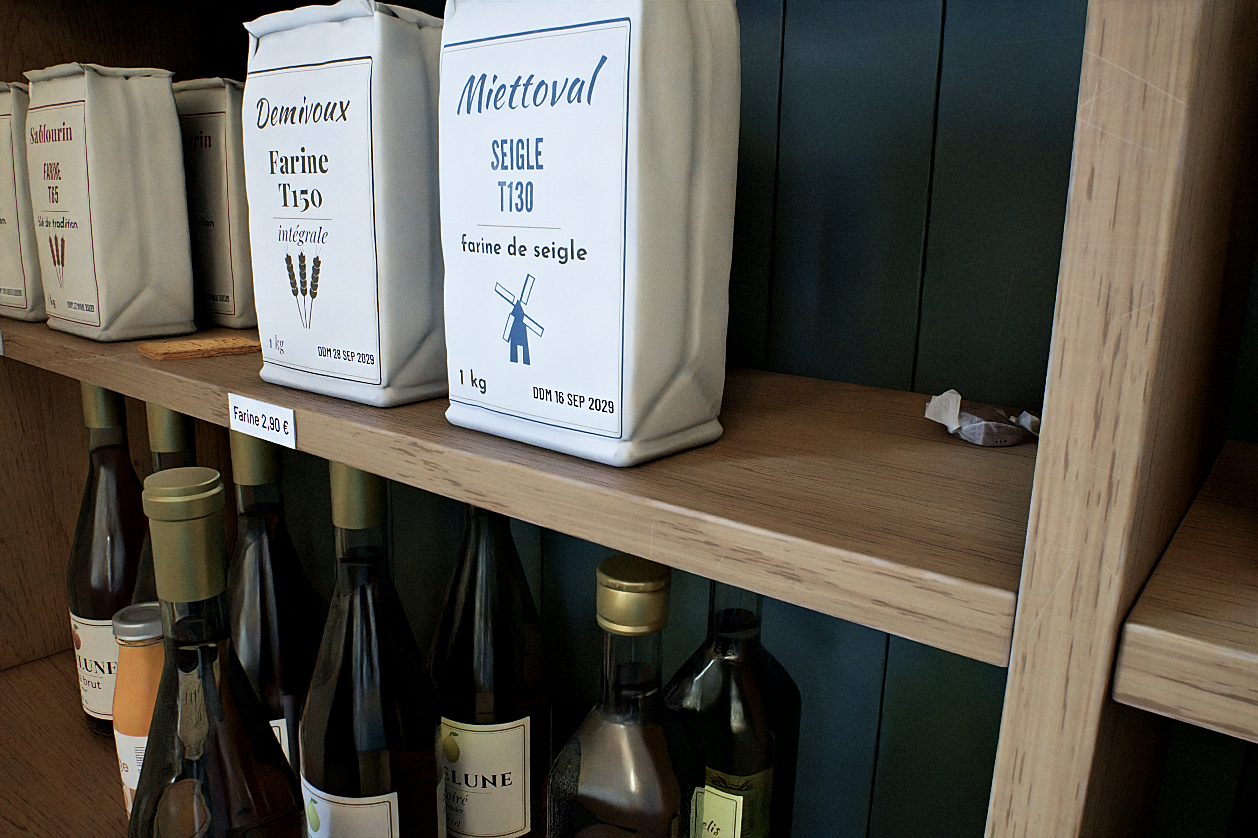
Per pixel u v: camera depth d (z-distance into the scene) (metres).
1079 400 0.217
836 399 0.483
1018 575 0.251
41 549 0.857
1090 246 0.210
